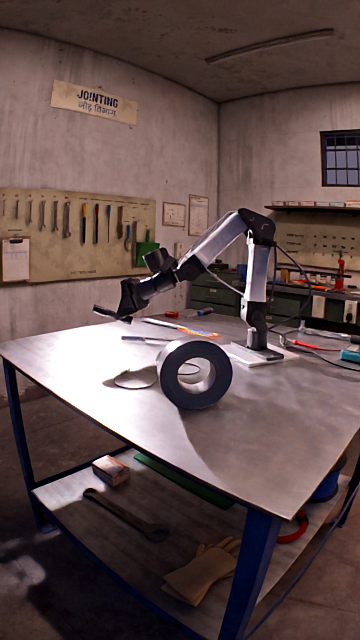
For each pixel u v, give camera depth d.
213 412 0.697
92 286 2.862
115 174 2.816
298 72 2.589
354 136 2.868
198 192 3.628
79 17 1.760
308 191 3.145
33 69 2.001
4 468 1.667
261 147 3.392
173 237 3.466
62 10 1.627
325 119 2.843
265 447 0.562
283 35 1.979
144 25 1.965
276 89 3.063
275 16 1.726
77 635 0.753
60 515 1.084
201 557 0.882
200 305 3.620
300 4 1.511
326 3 1.425
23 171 2.206
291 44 2.098
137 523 1.074
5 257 2.191
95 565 1.104
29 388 2.551
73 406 0.703
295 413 0.687
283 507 0.407
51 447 1.951
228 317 1.672
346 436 0.581
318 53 2.155
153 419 0.662
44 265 2.467
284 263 3.464
